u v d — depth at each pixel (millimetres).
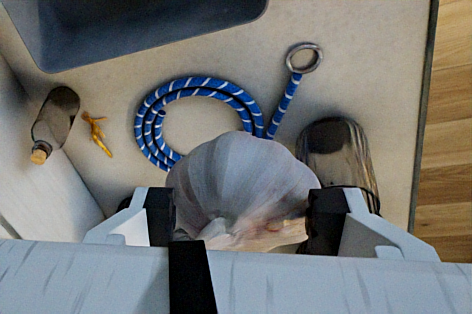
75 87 480
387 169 457
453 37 1053
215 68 418
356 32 359
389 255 113
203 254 112
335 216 134
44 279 118
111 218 151
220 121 465
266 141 164
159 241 161
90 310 106
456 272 96
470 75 1111
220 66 415
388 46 361
